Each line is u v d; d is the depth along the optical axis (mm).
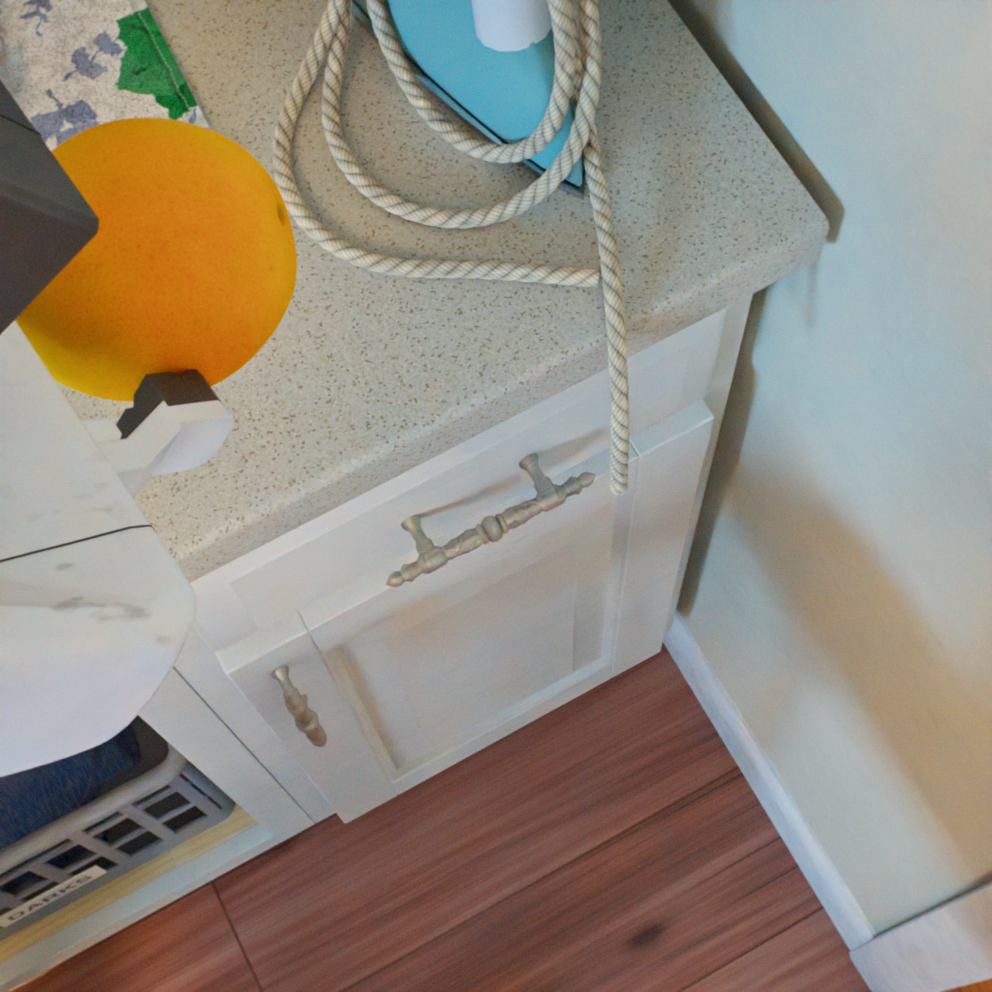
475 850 1548
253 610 850
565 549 1052
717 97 785
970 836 1043
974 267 674
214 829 1424
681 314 758
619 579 1188
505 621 1129
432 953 1512
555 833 1551
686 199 763
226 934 1527
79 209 223
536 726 1592
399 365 735
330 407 729
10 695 249
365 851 1552
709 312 774
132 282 319
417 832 1557
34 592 253
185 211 321
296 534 798
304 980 1508
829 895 1466
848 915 1441
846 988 1484
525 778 1573
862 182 733
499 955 1509
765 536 1149
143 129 331
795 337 905
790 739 1371
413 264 745
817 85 728
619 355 733
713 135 777
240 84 800
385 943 1518
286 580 837
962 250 677
